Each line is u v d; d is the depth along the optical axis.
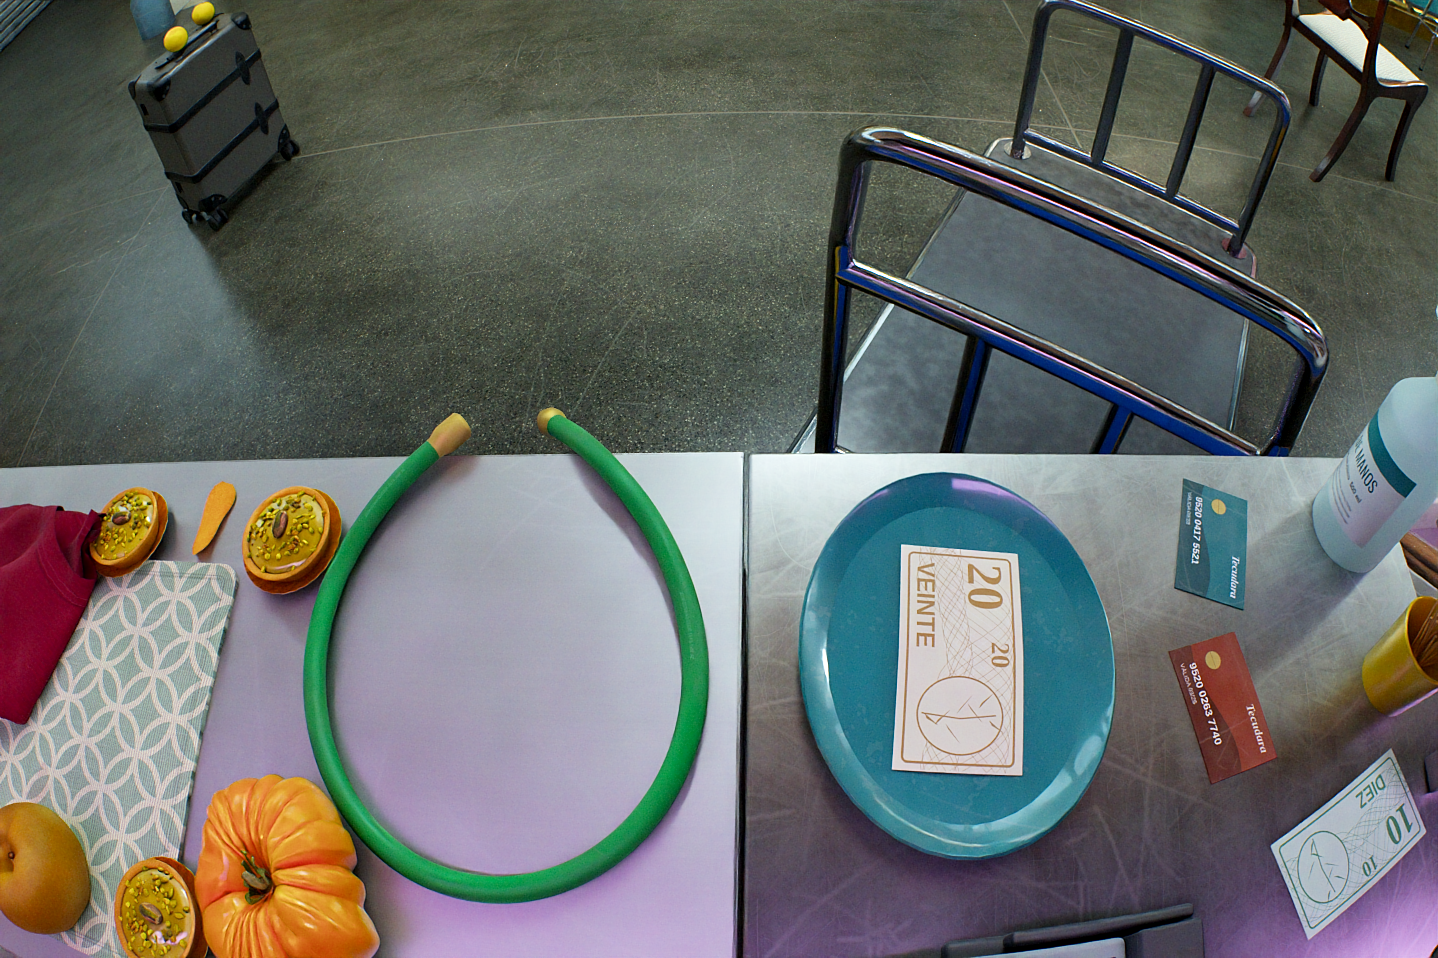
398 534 0.532
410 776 0.446
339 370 1.844
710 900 0.408
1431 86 2.809
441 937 0.396
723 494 0.540
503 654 0.486
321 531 0.514
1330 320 1.850
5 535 0.523
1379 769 0.405
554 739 0.458
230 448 1.738
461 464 0.560
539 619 0.498
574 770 0.448
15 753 0.435
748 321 1.858
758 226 2.031
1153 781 0.425
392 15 2.925
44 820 0.360
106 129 2.783
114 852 0.405
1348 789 0.400
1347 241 2.038
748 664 0.480
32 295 2.175
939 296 0.909
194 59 1.838
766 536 0.523
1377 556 0.461
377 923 0.399
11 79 3.656
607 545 0.523
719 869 0.417
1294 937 0.361
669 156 2.208
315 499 0.531
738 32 2.603
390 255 2.053
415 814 0.434
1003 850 0.399
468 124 2.371
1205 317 1.448
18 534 0.523
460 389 1.790
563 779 0.445
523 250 2.024
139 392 1.861
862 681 0.465
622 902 0.408
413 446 1.713
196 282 2.079
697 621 0.479
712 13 2.694
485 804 0.437
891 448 1.303
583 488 0.546
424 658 0.485
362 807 0.424
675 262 1.971
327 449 1.721
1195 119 1.395
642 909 0.406
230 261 2.113
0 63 4.004
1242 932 0.369
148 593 0.508
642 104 2.364
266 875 0.370
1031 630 0.476
